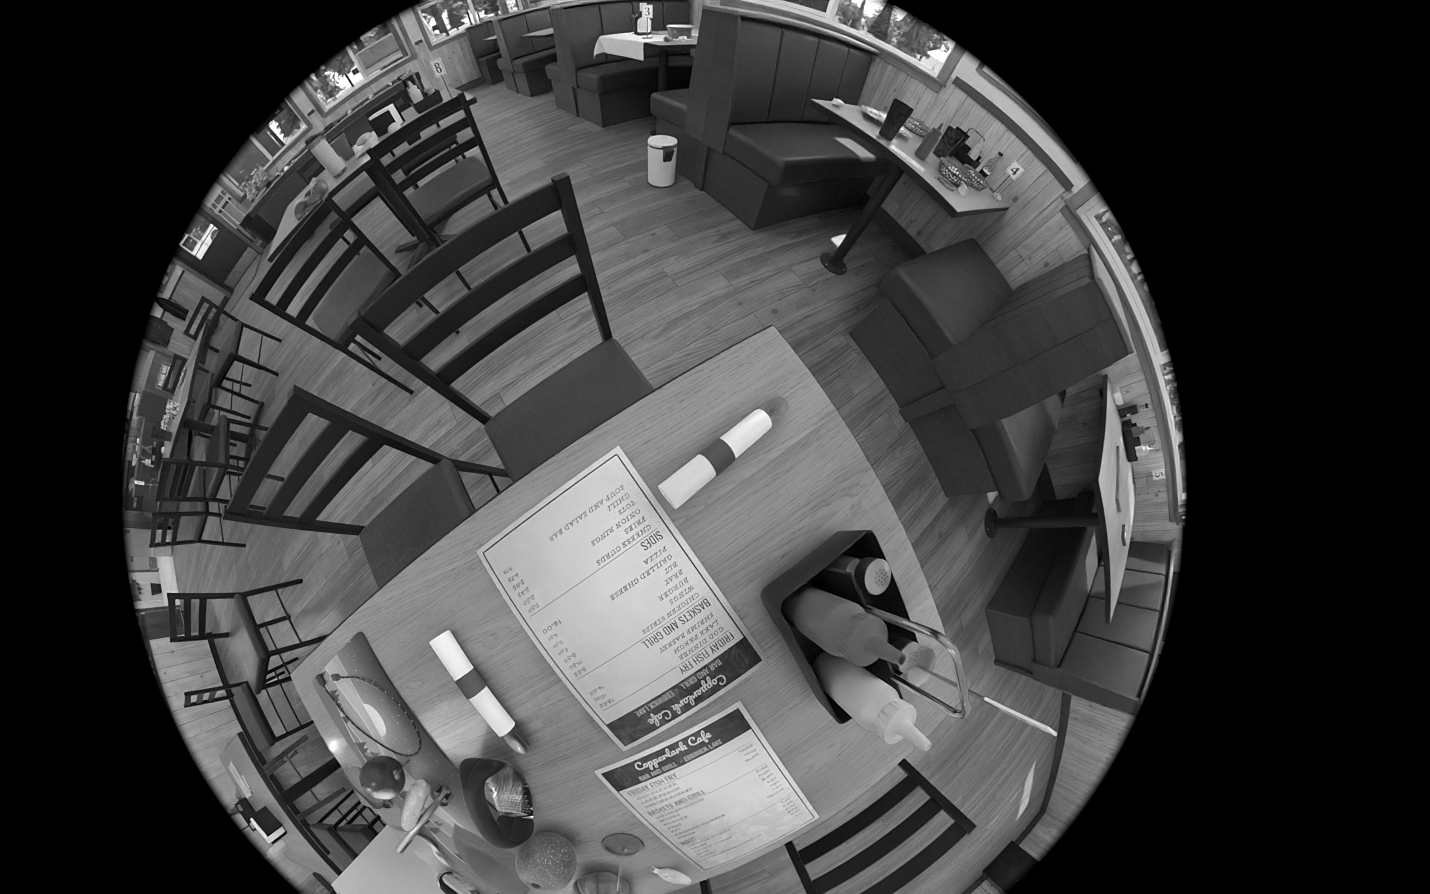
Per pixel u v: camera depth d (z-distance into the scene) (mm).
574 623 318
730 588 327
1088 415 614
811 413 349
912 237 1149
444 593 322
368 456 461
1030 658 729
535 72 1257
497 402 1126
